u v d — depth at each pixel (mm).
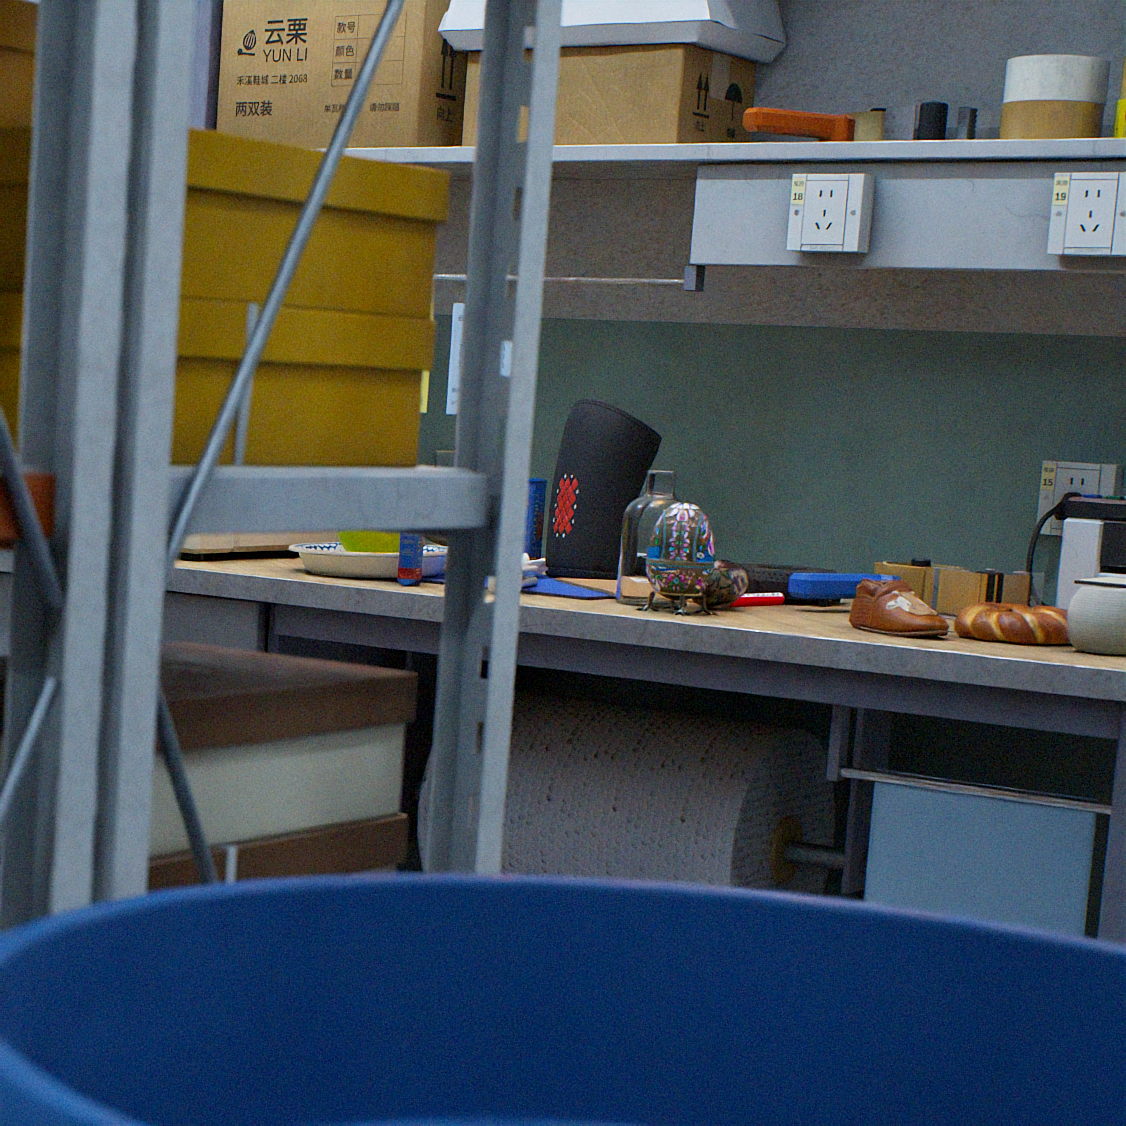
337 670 1753
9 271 1573
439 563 3069
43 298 1399
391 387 1707
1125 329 3095
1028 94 2947
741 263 3123
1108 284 3103
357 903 1309
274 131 3532
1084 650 2570
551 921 1336
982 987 1280
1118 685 2442
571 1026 1342
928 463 3253
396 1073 1329
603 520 3143
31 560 1375
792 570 3010
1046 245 2899
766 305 3372
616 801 2969
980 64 3179
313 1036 1307
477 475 1715
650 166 3249
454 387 3401
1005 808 2587
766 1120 1333
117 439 1423
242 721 1615
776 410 3372
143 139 1397
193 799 1503
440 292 3670
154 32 1387
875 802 2670
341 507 1596
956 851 2620
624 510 3153
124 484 1422
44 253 1395
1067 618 2587
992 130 3163
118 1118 867
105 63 1356
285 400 1619
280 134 3526
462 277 3377
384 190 1663
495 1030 1339
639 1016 1341
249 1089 1289
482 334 1747
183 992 1253
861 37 3268
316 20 3477
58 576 1427
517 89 1724
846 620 2822
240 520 1517
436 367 3682
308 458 1646
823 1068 1321
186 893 1252
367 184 1648
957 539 3237
